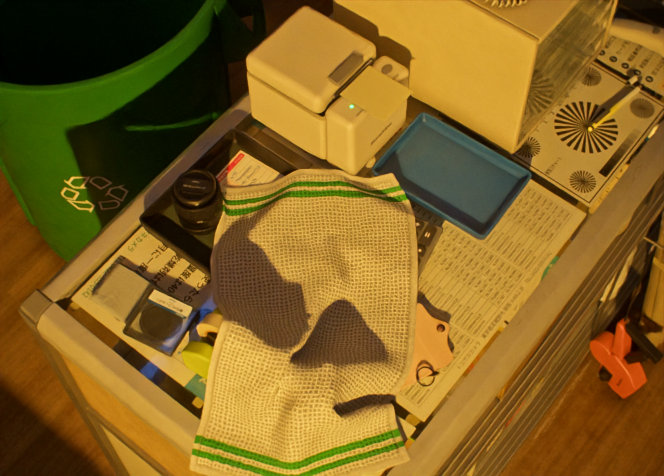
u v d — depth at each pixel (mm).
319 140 1509
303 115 1487
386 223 1478
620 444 2274
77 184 2134
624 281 2337
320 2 2981
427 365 1379
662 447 2268
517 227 1505
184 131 2136
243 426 1328
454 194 1519
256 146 1545
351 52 1480
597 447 2272
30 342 2422
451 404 1352
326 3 2978
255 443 1322
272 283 1418
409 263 1444
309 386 1273
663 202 1895
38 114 1897
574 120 1606
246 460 1312
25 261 2538
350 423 1287
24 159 2101
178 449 1361
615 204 1512
